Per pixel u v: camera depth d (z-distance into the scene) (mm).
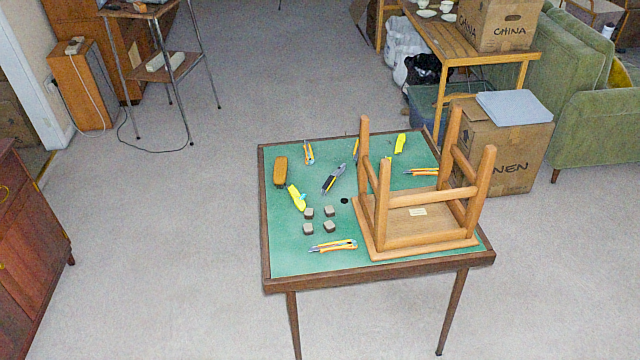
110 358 1892
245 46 4424
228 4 5434
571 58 2322
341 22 4859
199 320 2023
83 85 3050
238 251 2338
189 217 2548
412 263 1382
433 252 1416
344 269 1372
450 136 1443
